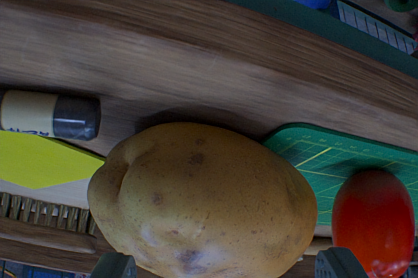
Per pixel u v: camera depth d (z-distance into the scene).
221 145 0.154
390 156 0.197
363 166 0.215
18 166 0.258
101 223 0.160
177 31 0.123
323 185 0.257
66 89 0.151
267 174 0.156
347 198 0.203
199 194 0.141
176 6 0.126
